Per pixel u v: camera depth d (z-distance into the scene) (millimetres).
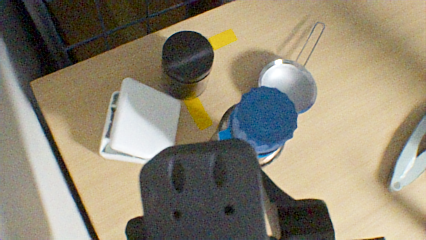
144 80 500
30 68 684
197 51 443
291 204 219
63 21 902
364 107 534
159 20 938
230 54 529
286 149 499
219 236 148
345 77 544
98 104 482
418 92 553
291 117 324
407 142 512
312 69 540
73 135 466
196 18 539
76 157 458
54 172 419
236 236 148
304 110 496
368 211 489
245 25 547
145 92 433
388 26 582
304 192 484
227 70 521
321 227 210
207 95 506
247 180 145
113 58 503
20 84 478
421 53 575
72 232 361
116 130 401
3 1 782
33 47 1006
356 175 501
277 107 324
